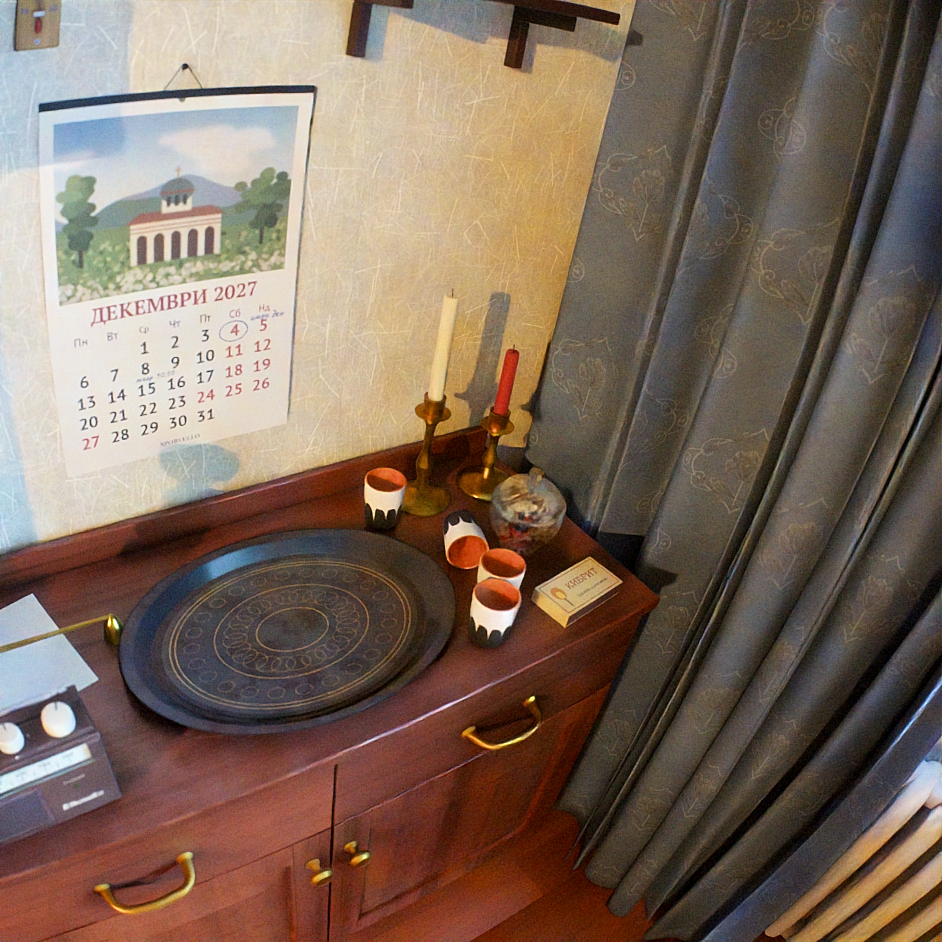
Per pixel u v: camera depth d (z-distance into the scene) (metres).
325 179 0.851
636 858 1.331
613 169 1.020
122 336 0.798
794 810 0.981
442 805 1.031
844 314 0.787
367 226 0.924
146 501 0.944
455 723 0.896
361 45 0.753
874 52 0.699
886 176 0.698
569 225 1.131
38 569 0.856
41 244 0.684
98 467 0.866
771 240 0.838
